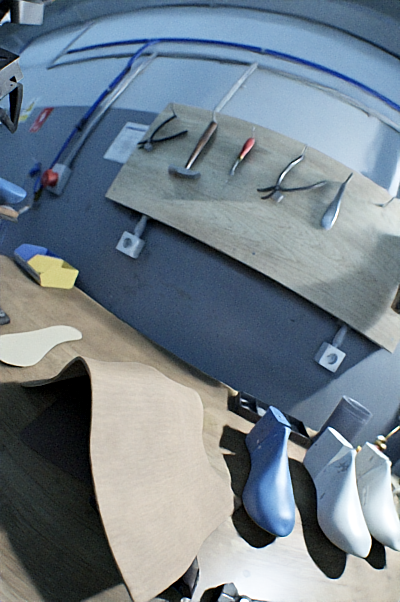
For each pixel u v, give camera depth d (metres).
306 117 0.640
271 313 0.697
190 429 0.287
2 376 0.233
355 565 0.157
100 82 0.786
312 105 0.631
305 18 0.570
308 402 0.684
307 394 0.685
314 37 0.582
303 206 0.612
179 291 0.743
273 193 0.601
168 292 0.750
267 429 0.391
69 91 0.826
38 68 0.907
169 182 0.678
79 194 0.805
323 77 0.607
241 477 0.317
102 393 0.169
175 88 0.719
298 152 0.604
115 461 0.149
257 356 0.709
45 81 0.877
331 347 0.621
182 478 0.209
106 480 0.131
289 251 0.626
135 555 0.097
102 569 0.098
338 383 0.666
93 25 0.810
